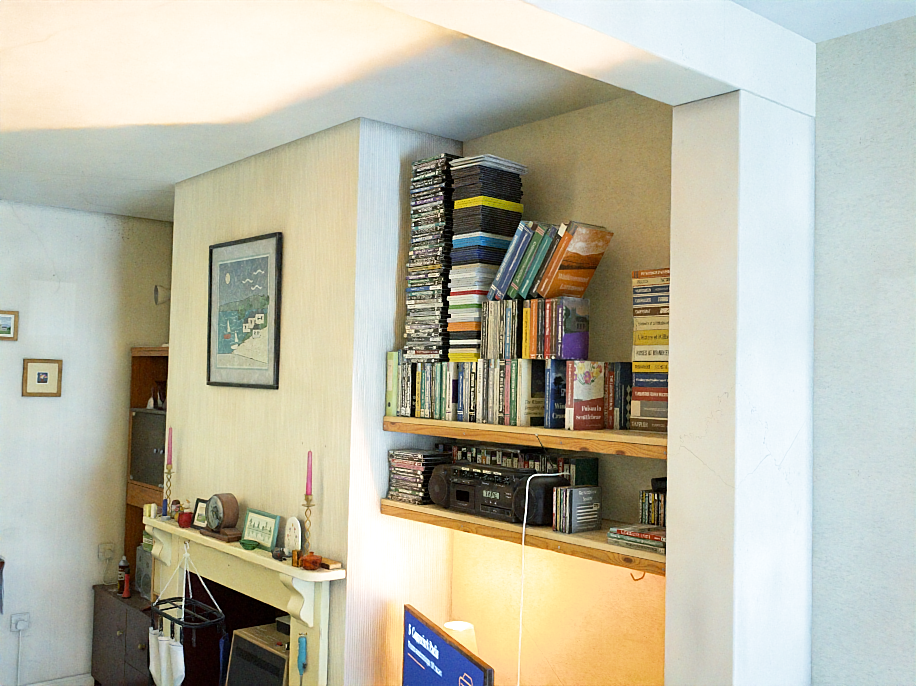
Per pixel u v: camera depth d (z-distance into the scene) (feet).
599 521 8.652
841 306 7.564
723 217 7.132
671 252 7.495
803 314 7.620
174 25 7.792
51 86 9.564
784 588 7.356
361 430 10.340
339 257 10.599
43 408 16.446
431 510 9.773
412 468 10.212
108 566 17.147
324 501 10.605
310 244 11.110
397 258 10.710
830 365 7.614
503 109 10.000
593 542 8.032
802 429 7.579
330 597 10.416
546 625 9.942
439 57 8.419
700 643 7.114
